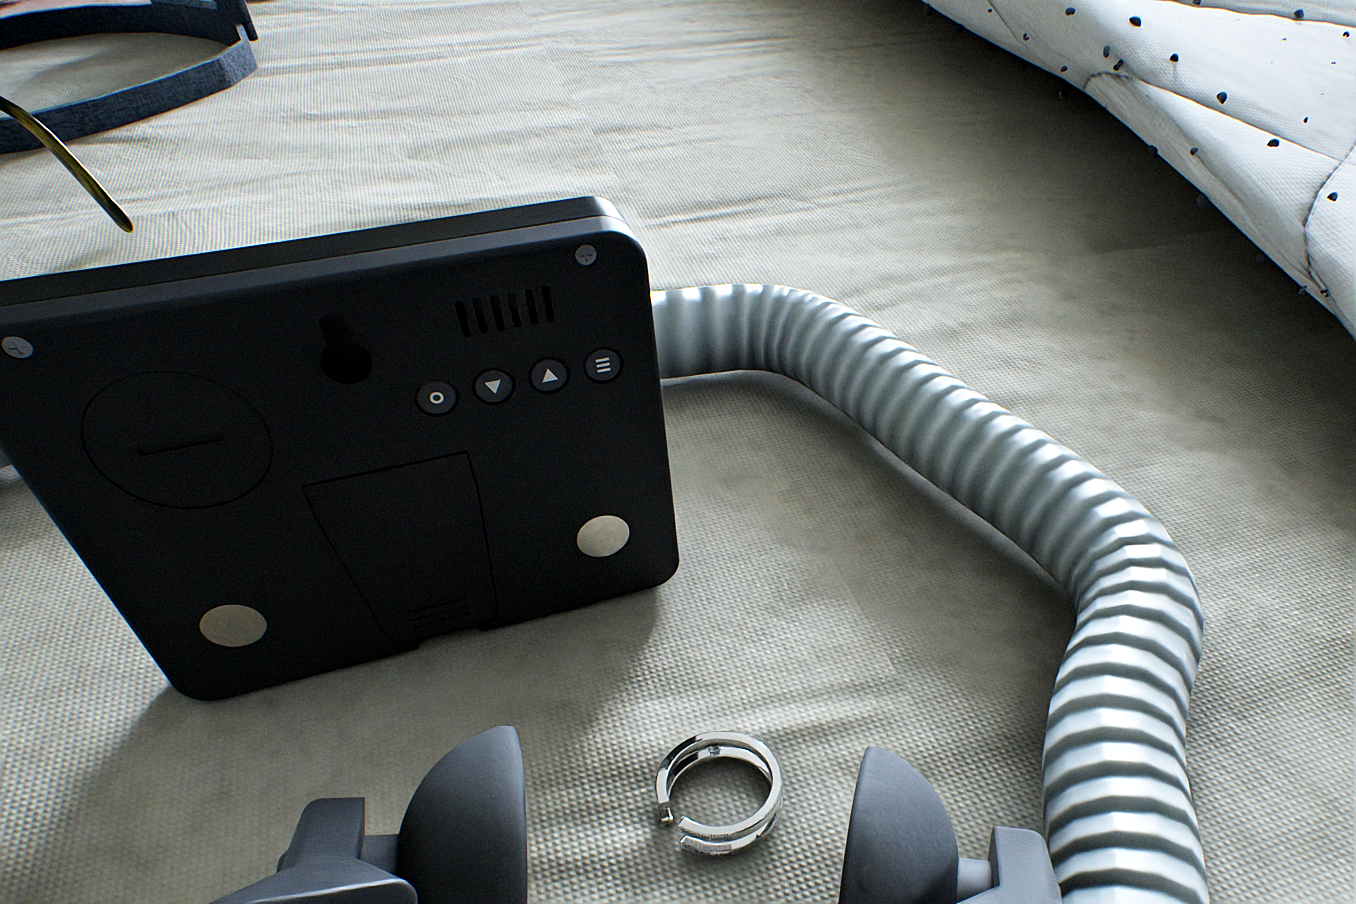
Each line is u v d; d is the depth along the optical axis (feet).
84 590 0.646
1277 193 0.822
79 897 0.493
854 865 0.346
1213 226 1.066
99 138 1.227
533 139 1.221
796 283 0.964
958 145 1.231
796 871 0.506
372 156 1.182
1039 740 0.564
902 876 0.350
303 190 1.103
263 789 0.540
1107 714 0.480
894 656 0.614
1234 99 0.963
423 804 0.357
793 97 1.353
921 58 1.481
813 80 1.400
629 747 0.563
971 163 1.189
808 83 1.391
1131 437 0.782
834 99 1.350
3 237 1.017
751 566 0.672
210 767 0.550
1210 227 1.064
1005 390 0.829
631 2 1.704
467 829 0.338
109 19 1.534
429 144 1.201
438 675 0.600
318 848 0.305
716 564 0.673
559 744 0.564
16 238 1.014
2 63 1.433
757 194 1.119
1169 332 0.902
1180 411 0.808
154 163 1.175
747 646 0.619
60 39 1.520
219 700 0.582
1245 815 0.529
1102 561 0.573
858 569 0.671
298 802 0.534
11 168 1.156
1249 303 0.943
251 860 0.509
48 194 1.107
